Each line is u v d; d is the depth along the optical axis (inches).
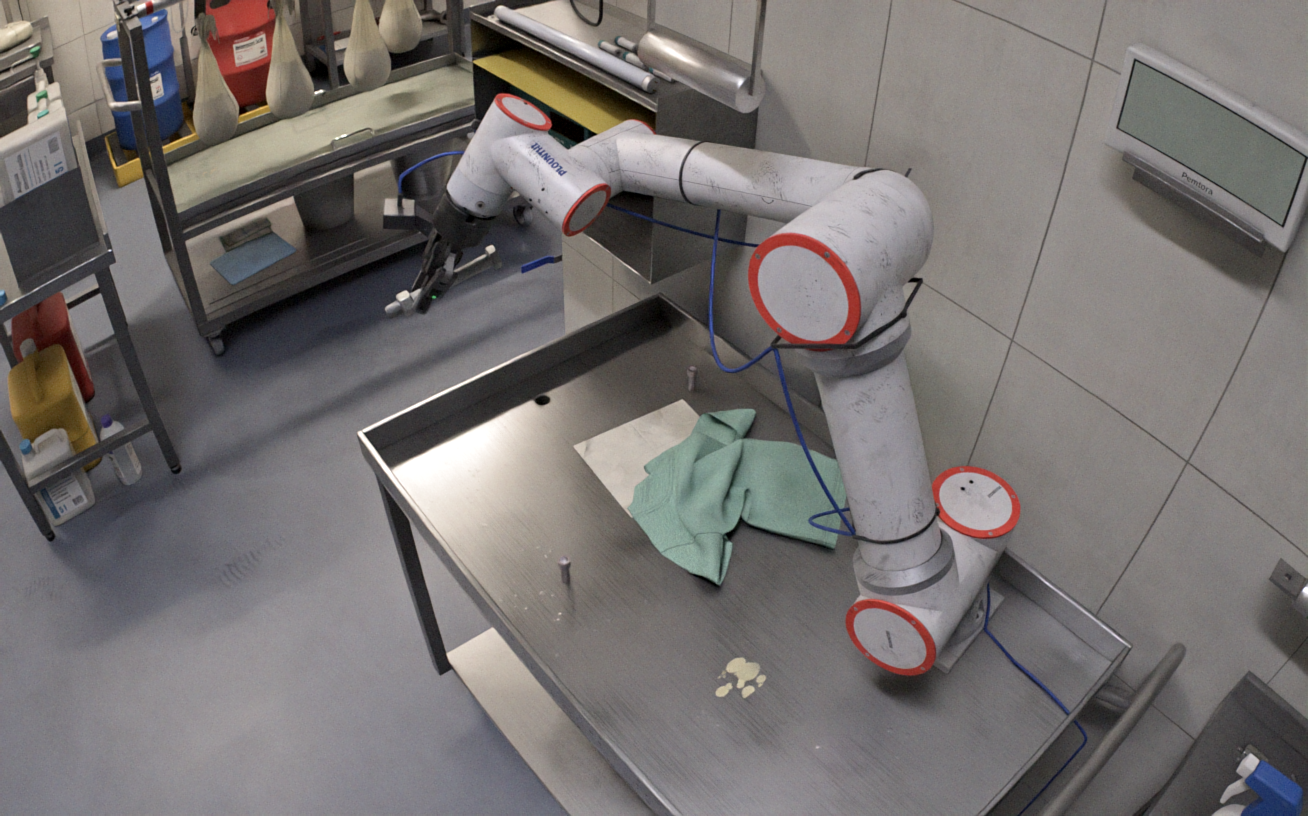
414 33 114.96
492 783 69.68
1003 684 44.22
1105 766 51.01
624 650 45.55
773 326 33.44
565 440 57.04
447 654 72.40
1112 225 37.78
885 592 37.48
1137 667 46.20
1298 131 27.58
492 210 44.21
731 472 53.13
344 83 173.75
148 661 73.60
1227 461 37.13
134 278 120.26
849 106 47.37
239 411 100.49
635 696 43.49
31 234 66.60
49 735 64.29
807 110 49.92
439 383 106.14
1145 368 39.31
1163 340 37.90
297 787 66.83
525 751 66.29
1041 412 45.64
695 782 39.98
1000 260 43.87
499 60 60.75
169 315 113.72
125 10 77.36
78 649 72.69
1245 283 33.19
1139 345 39.12
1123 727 35.61
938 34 40.76
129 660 73.20
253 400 102.06
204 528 86.91
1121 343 39.93
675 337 65.40
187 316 113.69
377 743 71.29
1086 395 42.82
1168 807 35.52
